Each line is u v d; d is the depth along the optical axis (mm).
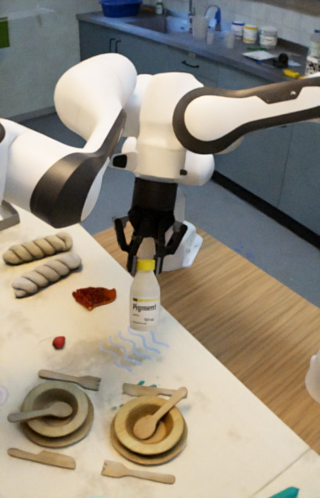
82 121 686
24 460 696
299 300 1268
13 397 797
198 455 715
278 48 2772
